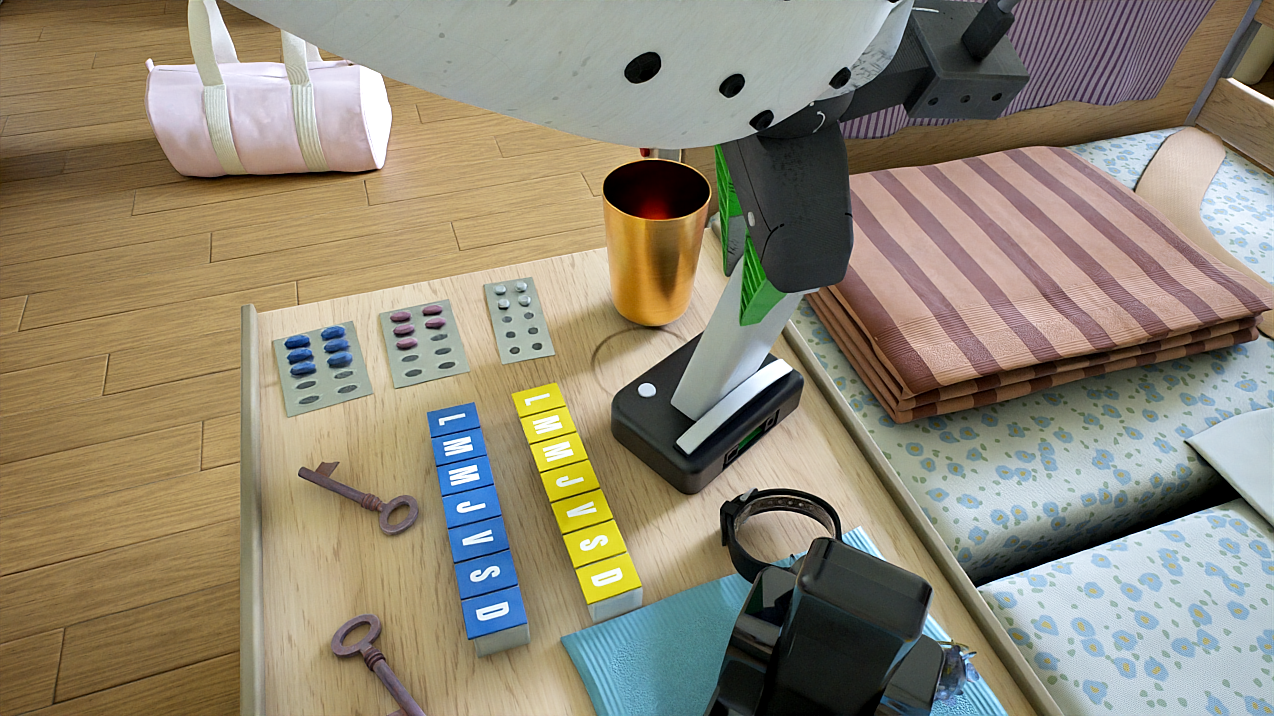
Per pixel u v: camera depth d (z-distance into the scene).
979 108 0.309
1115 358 0.885
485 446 0.552
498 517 0.512
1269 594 0.732
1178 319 0.879
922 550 0.505
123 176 2.091
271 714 0.423
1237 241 1.114
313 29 0.099
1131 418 0.879
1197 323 0.879
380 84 2.106
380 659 0.437
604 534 0.480
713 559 0.496
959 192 1.044
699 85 0.132
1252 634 0.705
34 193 2.027
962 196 1.037
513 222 1.999
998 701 0.437
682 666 0.445
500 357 0.611
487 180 2.126
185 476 1.437
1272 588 0.736
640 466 0.544
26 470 1.437
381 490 0.524
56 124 2.262
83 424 1.513
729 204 0.393
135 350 1.652
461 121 2.336
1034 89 1.228
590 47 0.113
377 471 0.535
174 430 1.510
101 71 2.488
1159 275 0.935
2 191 2.029
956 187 1.053
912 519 0.514
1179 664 0.685
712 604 0.471
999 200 1.029
